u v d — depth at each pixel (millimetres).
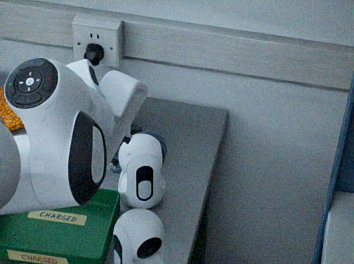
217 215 1784
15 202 966
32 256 1246
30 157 949
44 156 940
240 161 1662
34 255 1244
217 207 1767
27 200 961
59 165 938
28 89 938
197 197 1384
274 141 1607
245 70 1477
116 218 1325
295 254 1811
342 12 1383
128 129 1210
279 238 1788
